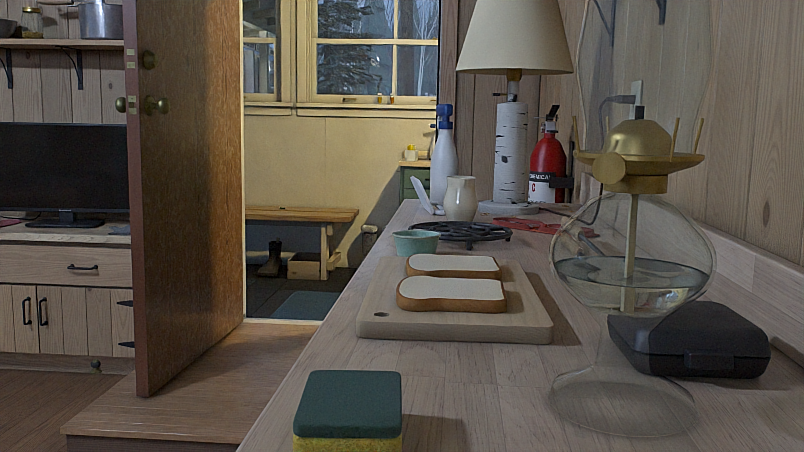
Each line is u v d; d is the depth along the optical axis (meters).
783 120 0.731
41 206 3.012
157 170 2.361
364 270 0.991
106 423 2.175
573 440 0.482
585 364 0.631
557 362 0.634
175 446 2.133
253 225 5.162
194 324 2.702
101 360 2.988
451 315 0.711
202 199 2.732
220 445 2.121
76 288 2.850
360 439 0.424
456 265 0.885
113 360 2.984
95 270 2.833
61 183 3.000
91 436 2.150
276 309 4.021
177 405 2.318
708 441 0.484
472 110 3.036
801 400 0.559
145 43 2.249
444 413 0.521
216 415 2.248
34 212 3.253
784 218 0.722
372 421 0.429
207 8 2.710
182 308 2.592
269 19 8.737
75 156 2.985
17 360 3.018
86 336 2.876
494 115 3.032
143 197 2.274
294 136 5.047
